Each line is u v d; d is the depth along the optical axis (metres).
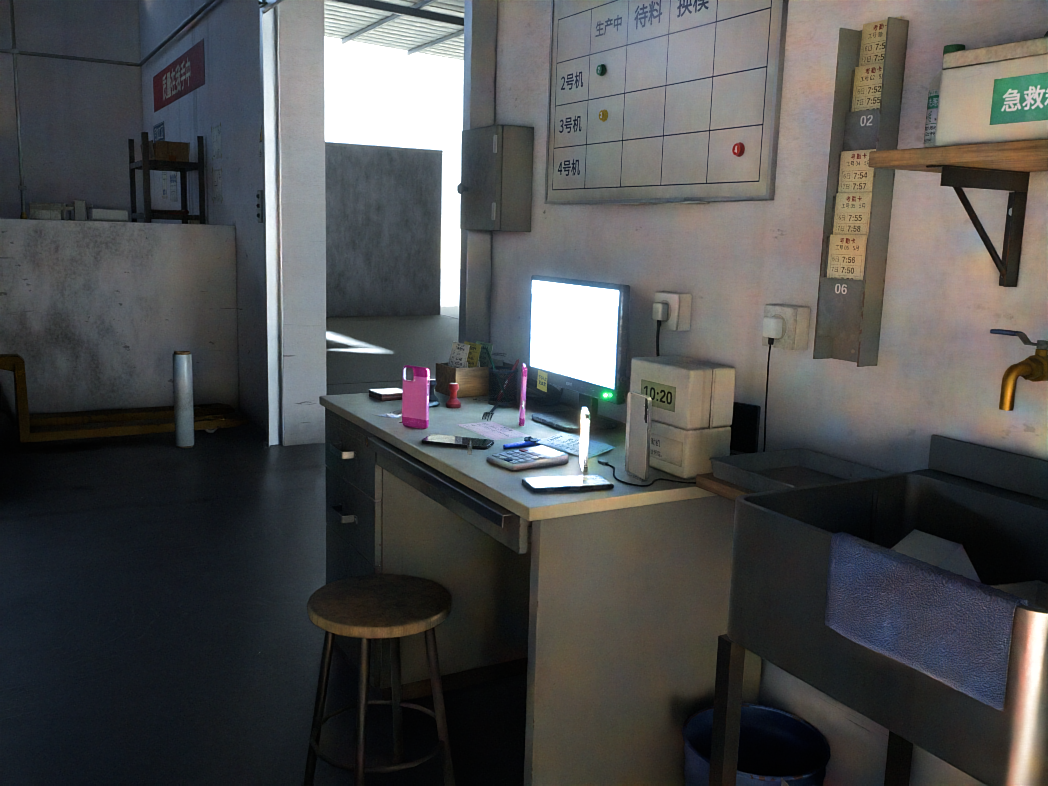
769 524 1.369
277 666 2.695
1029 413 1.506
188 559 3.522
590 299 2.280
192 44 6.934
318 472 4.804
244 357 6.078
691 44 2.141
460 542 2.521
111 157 9.049
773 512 1.369
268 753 2.253
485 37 2.930
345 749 2.280
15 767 2.169
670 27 2.202
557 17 2.619
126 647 2.787
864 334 1.728
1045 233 1.468
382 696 2.485
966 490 1.541
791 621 1.342
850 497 1.561
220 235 6.052
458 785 2.146
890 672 1.197
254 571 3.420
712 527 1.906
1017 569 1.471
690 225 2.196
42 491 4.336
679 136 2.195
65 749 2.247
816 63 1.844
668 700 1.922
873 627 1.202
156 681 2.588
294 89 5.076
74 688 2.538
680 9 2.167
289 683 2.597
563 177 2.637
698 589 1.914
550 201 2.697
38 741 2.278
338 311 12.927
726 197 2.062
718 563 1.930
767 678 2.057
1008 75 1.287
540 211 2.779
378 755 2.258
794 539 1.328
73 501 4.197
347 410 2.499
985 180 1.434
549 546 1.722
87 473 4.661
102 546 3.635
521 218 2.812
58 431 5.179
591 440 2.156
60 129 8.808
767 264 1.988
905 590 1.159
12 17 5.485
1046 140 1.231
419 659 2.517
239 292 6.098
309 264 5.262
